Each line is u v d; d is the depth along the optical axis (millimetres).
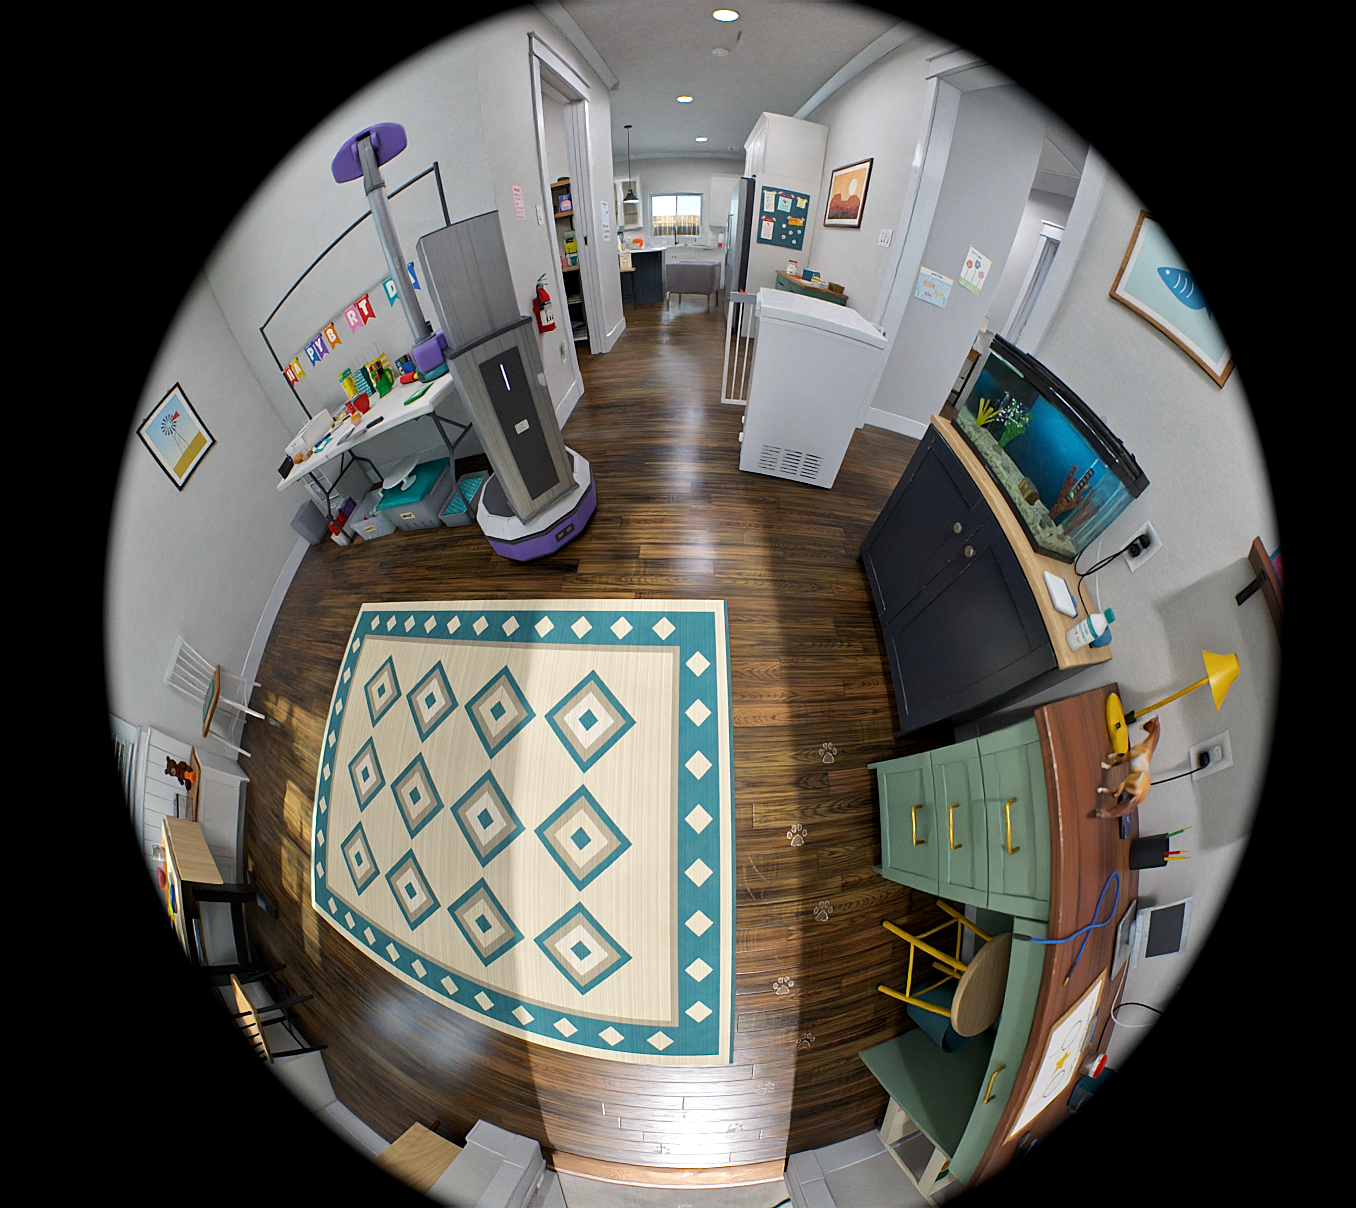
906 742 1009
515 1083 329
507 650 1137
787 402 1235
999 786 403
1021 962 176
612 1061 466
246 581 803
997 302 1430
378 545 1413
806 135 799
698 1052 504
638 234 3901
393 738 926
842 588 1309
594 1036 515
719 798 936
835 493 1596
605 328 2337
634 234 3893
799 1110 320
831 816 904
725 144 1905
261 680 892
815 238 1723
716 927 742
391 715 969
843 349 955
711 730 1035
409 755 907
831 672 1137
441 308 420
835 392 1131
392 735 931
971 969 316
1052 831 238
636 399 2016
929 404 1766
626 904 769
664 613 1227
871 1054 411
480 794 885
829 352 985
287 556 1232
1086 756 265
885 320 1254
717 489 1557
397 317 810
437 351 545
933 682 809
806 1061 457
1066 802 239
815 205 1450
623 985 630
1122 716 263
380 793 812
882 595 1133
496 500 1176
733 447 1738
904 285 1022
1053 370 392
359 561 1359
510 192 556
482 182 411
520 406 790
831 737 1027
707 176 2784
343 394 1020
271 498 954
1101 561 353
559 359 1629
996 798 399
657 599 1258
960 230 613
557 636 1171
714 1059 488
